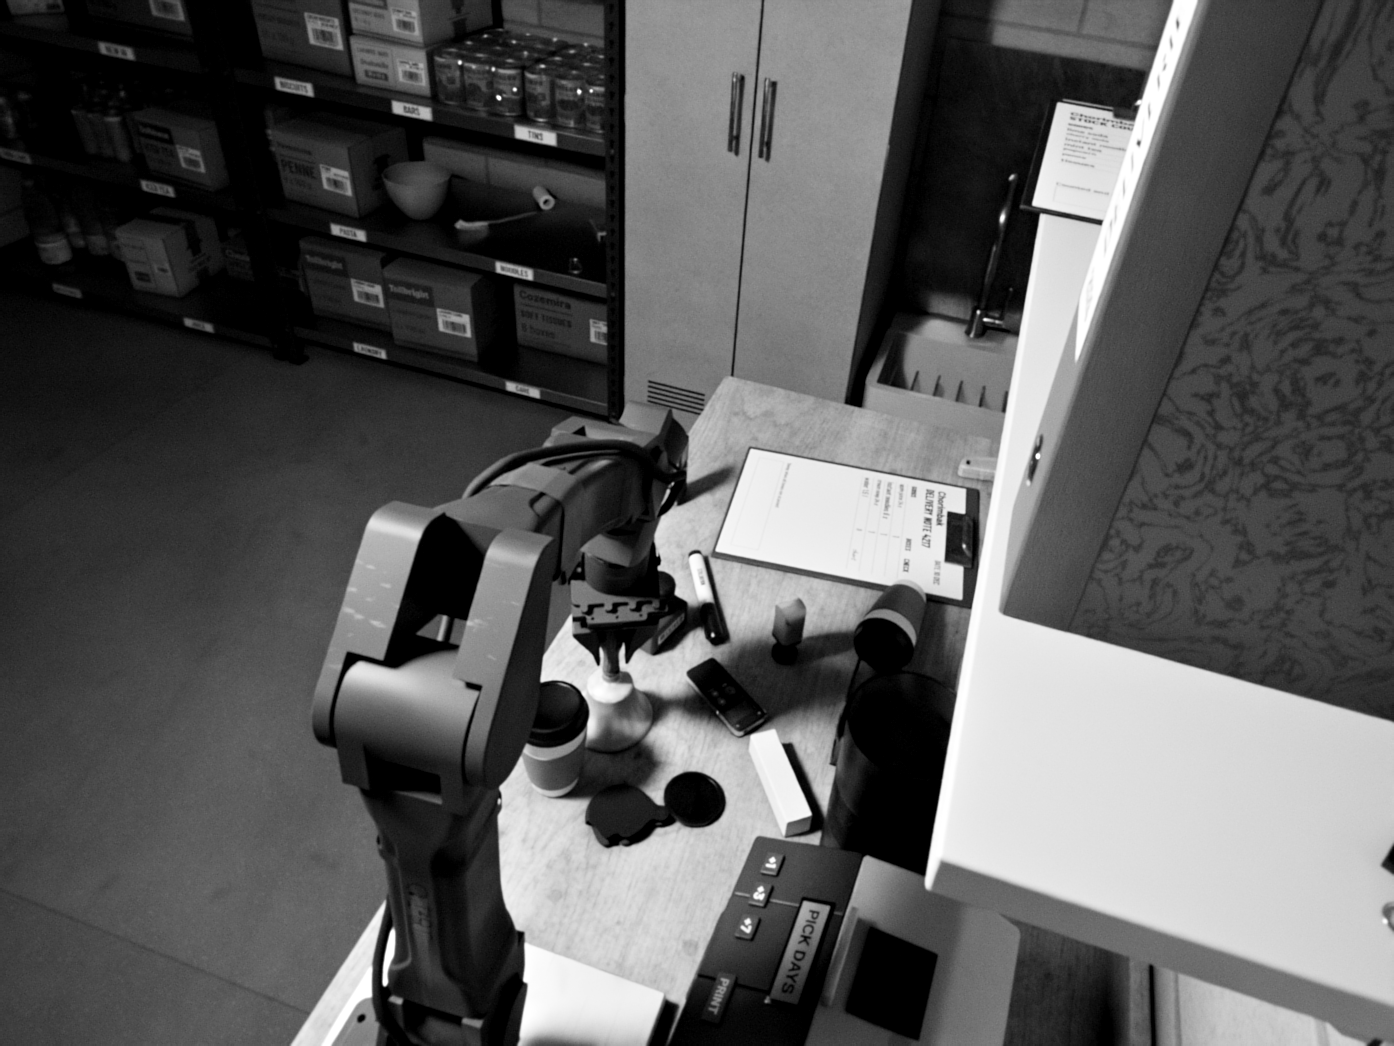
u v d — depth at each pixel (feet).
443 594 1.650
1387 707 1.190
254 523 7.808
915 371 8.868
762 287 7.488
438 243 8.413
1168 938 0.964
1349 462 1.027
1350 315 0.943
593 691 2.983
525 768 2.826
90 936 5.175
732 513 3.967
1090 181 2.638
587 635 2.664
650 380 8.318
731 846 2.801
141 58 8.173
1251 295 0.960
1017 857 1.007
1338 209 0.894
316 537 7.744
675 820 2.851
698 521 3.932
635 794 2.863
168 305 9.924
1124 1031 2.344
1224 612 1.182
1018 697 1.179
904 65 6.359
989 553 1.390
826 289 7.335
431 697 1.488
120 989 4.982
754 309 7.619
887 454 4.424
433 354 9.227
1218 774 1.115
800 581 3.706
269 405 9.091
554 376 9.112
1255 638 1.190
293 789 5.968
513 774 2.925
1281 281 0.944
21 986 4.952
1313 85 0.844
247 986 5.048
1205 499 1.103
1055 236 2.347
